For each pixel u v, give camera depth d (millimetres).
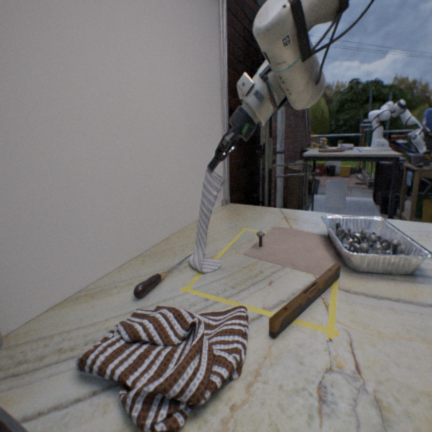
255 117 686
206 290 638
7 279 507
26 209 531
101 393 387
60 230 599
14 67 497
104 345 420
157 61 869
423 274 677
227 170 1394
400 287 624
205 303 588
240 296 610
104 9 670
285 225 1073
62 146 591
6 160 494
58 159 585
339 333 487
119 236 763
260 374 410
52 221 581
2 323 504
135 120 794
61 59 577
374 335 480
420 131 2929
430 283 636
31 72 524
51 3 551
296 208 3790
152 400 346
